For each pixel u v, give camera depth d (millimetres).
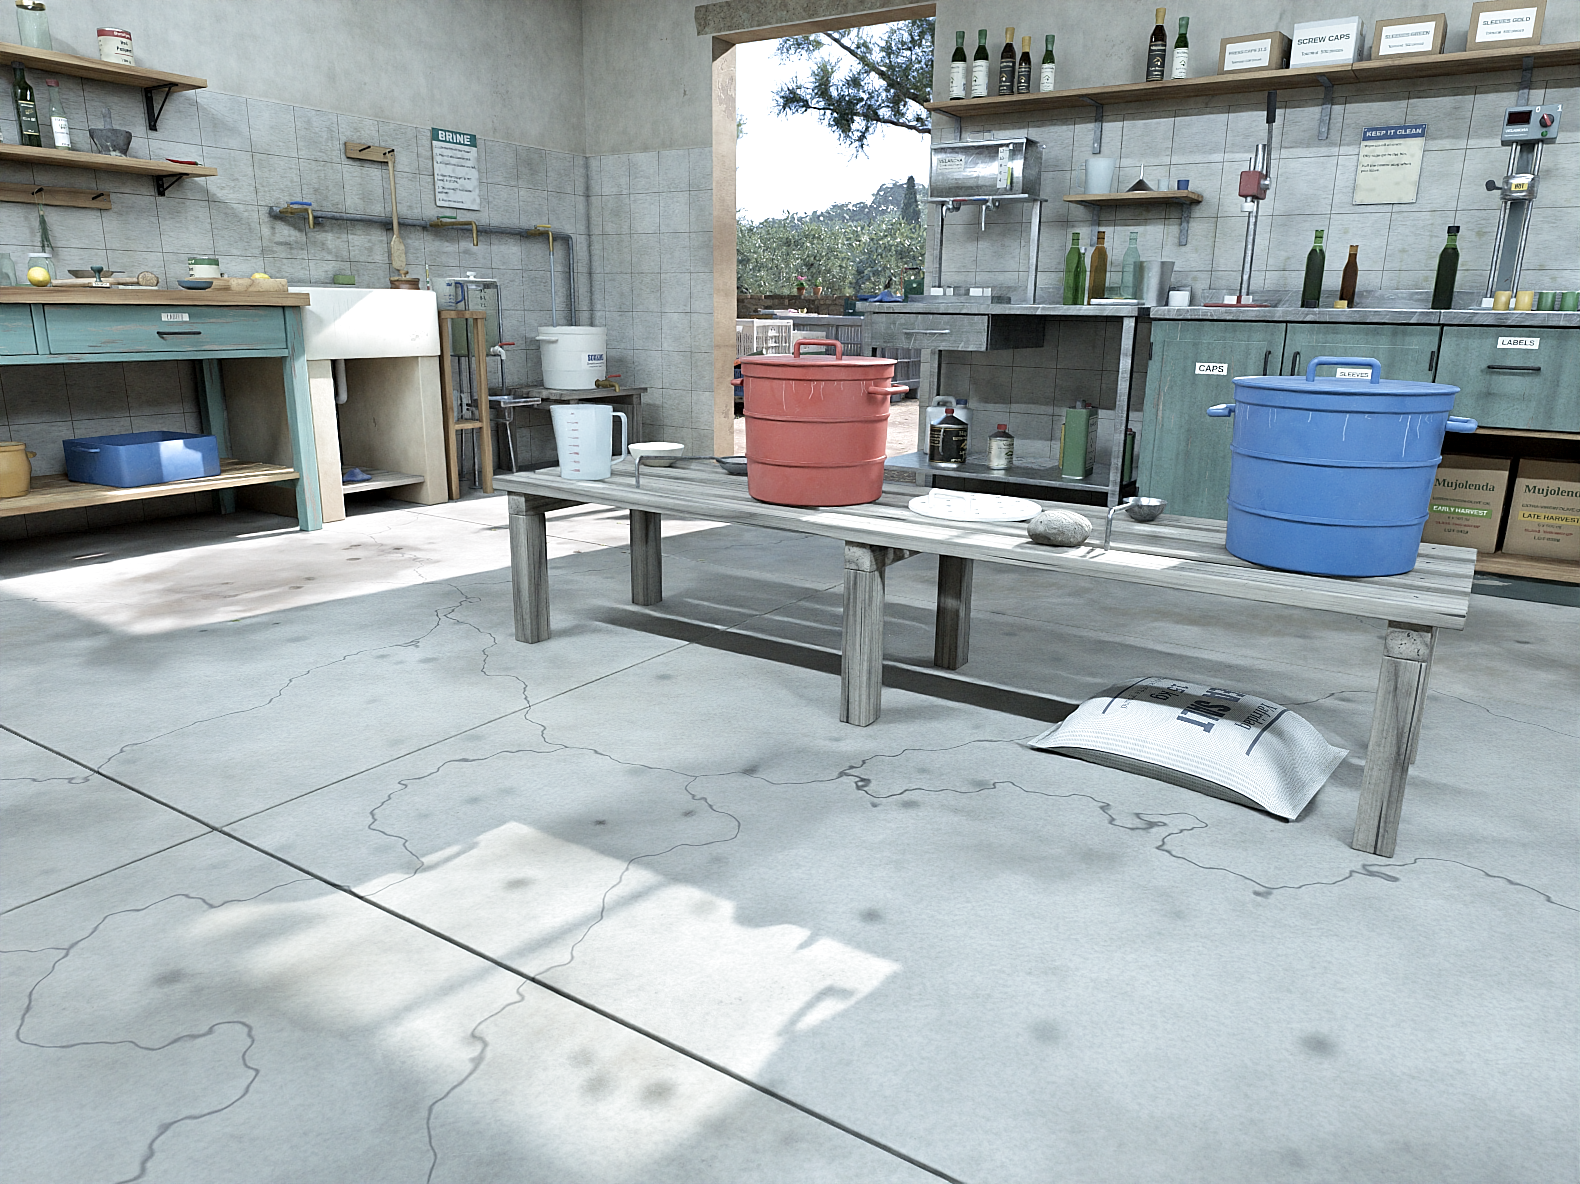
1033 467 4382
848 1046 1264
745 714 2287
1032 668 2611
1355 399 1693
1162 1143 1125
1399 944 1488
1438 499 3553
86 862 1647
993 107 4394
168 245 4074
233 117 4203
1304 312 3413
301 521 4022
